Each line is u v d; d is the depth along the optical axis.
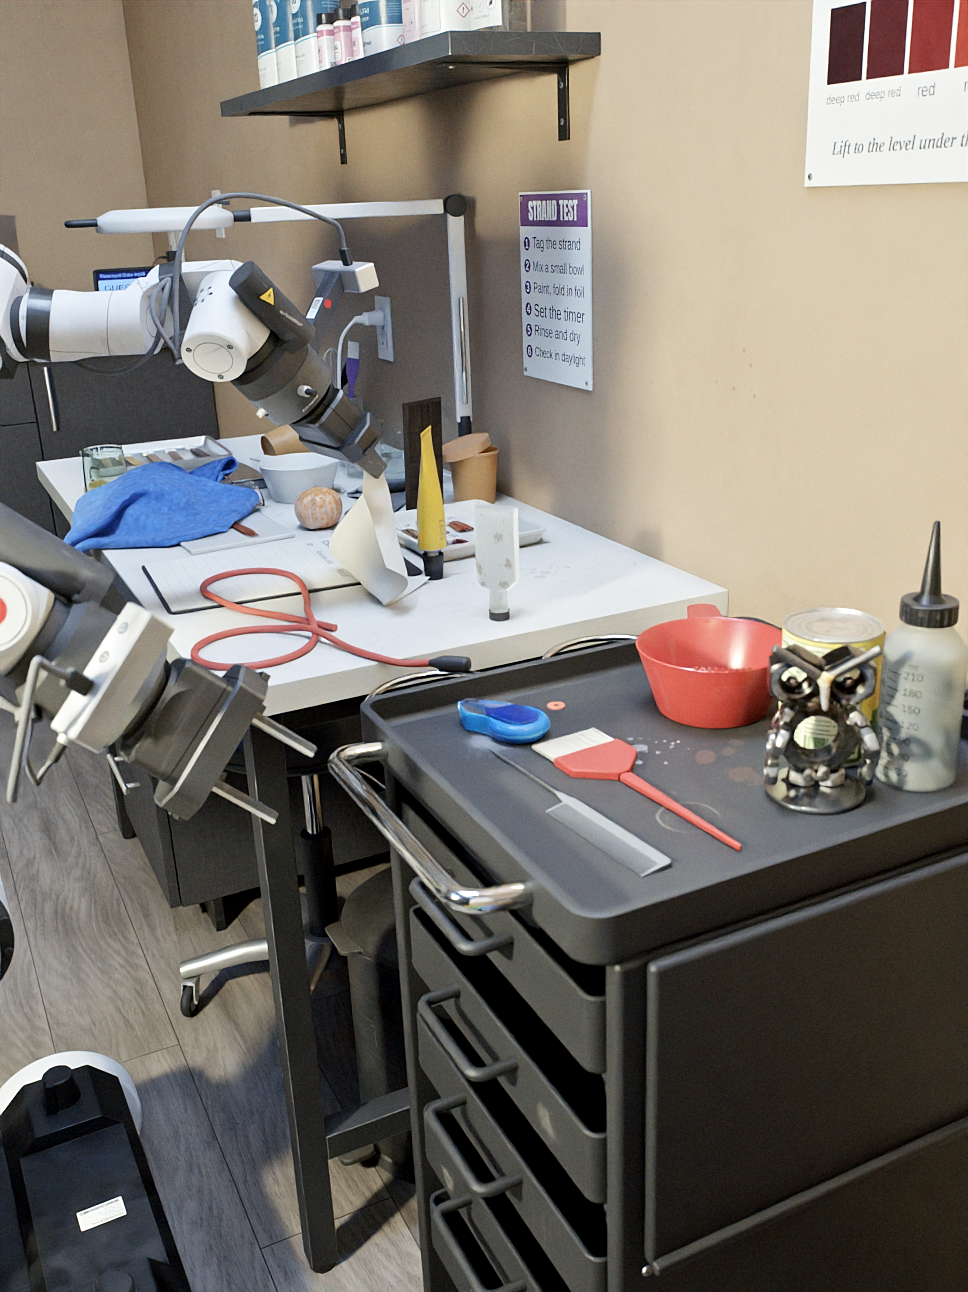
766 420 1.304
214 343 1.198
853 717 0.848
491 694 1.068
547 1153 1.010
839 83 1.114
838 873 0.778
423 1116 1.170
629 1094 0.755
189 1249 1.552
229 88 2.815
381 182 2.120
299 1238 1.561
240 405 3.260
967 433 1.062
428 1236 1.220
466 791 0.910
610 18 1.422
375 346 2.292
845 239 1.150
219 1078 1.852
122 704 0.747
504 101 1.681
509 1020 1.004
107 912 2.301
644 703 1.049
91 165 3.713
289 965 1.348
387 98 1.966
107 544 1.697
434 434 1.783
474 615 1.376
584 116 1.509
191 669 0.877
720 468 1.393
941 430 1.088
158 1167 1.686
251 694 0.894
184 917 2.273
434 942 1.016
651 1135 0.760
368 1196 1.622
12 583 0.791
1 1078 1.873
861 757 0.920
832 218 1.160
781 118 1.197
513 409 1.831
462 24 1.528
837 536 1.237
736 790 0.893
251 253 2.905
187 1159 1.698
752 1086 0.785
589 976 0.878
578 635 1.349
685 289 1.390
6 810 2.709
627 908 0.709
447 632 1.327
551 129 1.585
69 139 3.666
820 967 0.779
